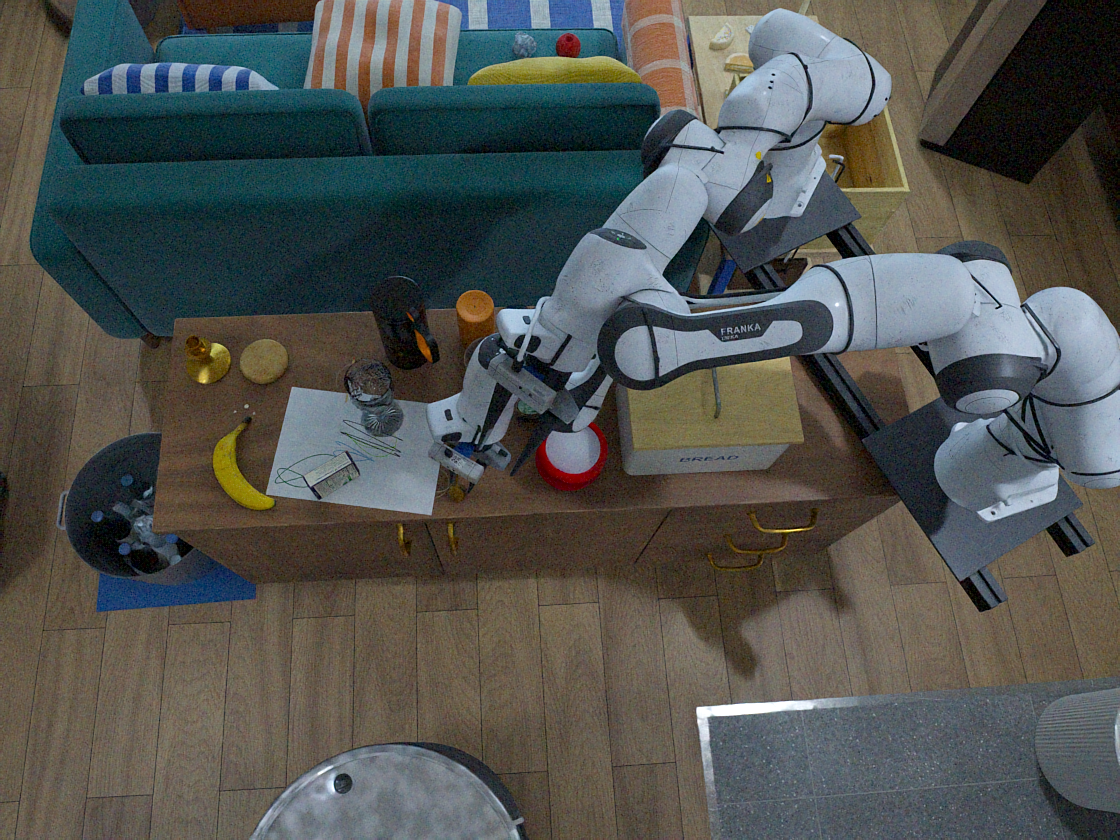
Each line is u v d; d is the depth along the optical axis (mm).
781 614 2217
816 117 1339
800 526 1616
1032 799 2074
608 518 1598
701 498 1509
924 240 2667
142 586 2167
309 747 2050
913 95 2885
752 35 1394
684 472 1515
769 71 1235
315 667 2119
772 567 2262
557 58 1945
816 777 2074
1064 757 1998
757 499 1513
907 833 2035
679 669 2155
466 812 1363
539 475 1512
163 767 2018
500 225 1867
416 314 1379
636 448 1364
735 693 2139
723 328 921
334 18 2139
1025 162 2693
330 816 1352
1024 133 2599
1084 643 2222
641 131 1862
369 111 1792
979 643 2211
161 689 2083
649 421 1381
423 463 1510
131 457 2124
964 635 2217
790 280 2410
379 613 2174
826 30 1358
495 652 2151
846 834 2029
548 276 2078
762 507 1592
